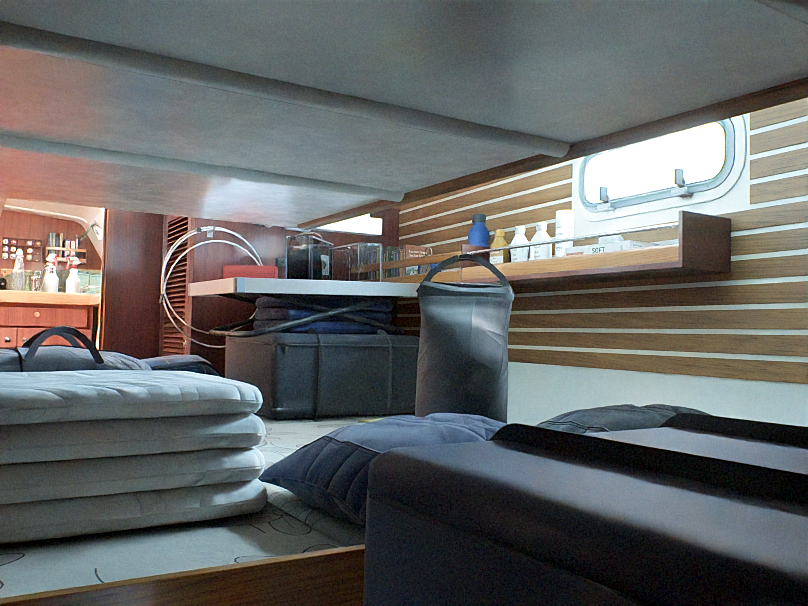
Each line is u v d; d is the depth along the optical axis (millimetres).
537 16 689
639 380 1947
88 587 665
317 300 2391
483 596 484
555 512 451
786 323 1571
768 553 350
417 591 554
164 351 3104
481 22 706
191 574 709
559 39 741
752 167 1661
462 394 1577
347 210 1807
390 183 1477
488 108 974
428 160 1274
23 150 1194
